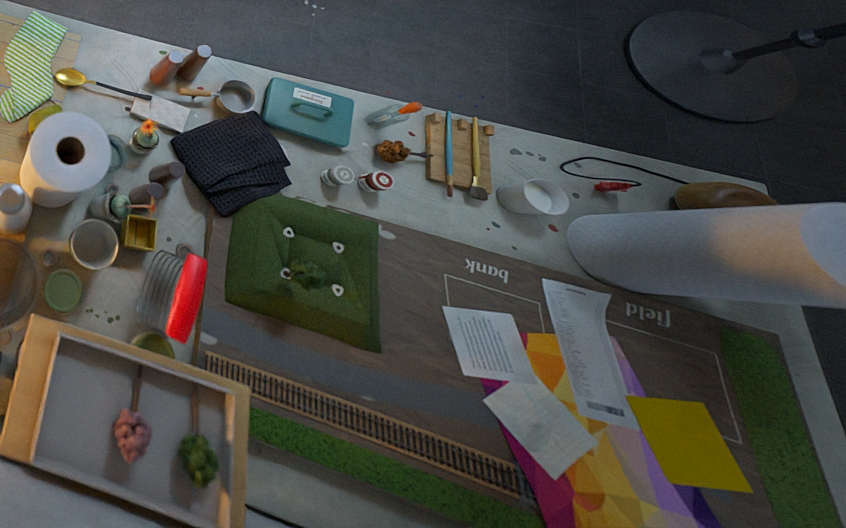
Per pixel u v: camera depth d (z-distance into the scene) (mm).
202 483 616
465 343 856
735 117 1939
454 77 1963
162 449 652
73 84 978
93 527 557
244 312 843
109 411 660
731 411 859
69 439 648
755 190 930
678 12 2073
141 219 873
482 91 1949
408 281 882
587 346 870
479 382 840
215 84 1010
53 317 840
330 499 794
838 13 2125
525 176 985
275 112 968
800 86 2019
